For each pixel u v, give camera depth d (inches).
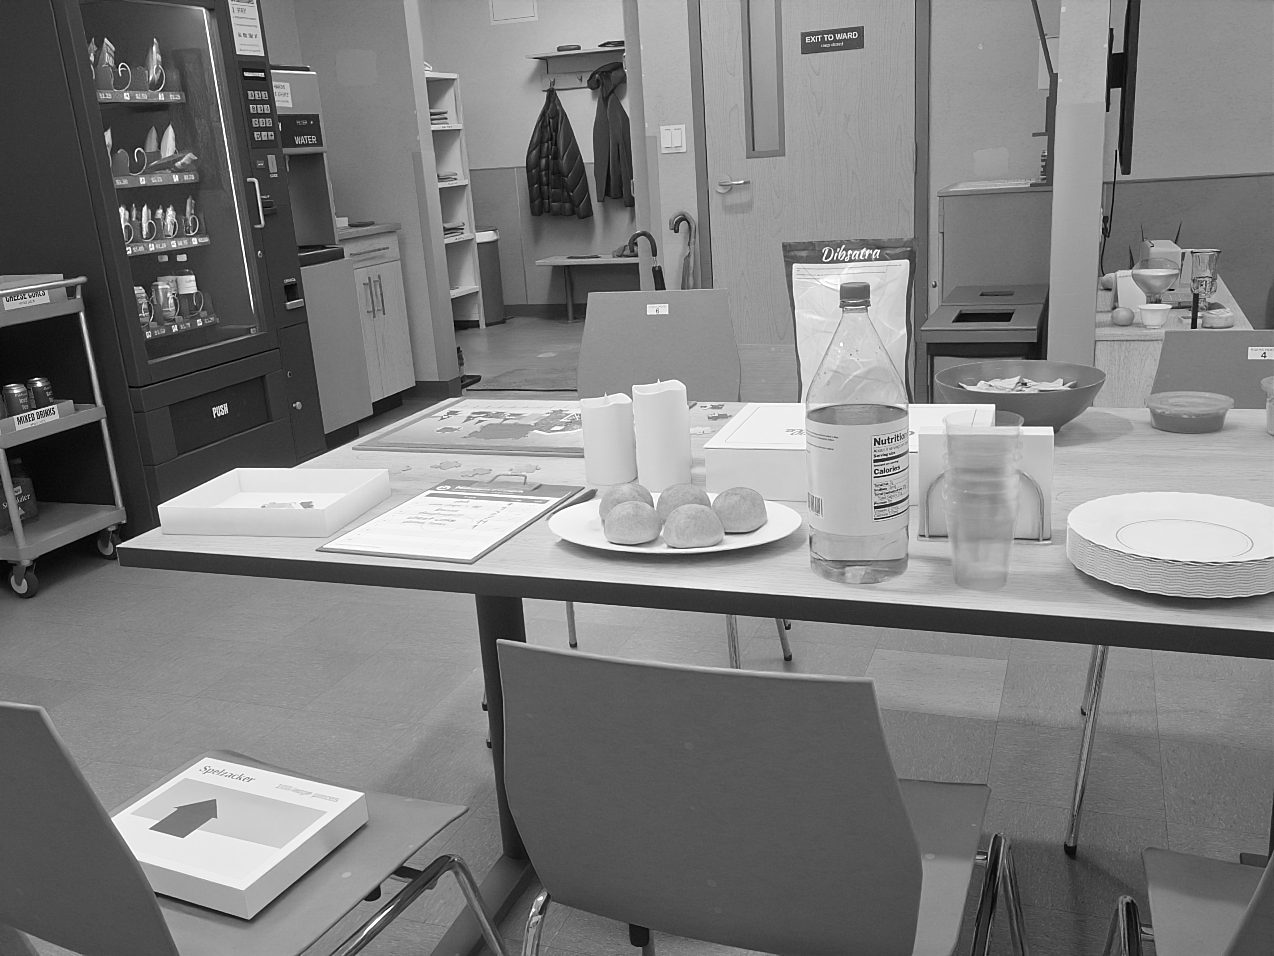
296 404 176.60
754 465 62.12
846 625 118.21
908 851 38.80
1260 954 32.03
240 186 165.60
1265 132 175.89
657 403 63.82
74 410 148.00
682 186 208.77
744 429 65.77
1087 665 106.36
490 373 263.77
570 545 57.62
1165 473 62.40
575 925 75.90
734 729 38.47
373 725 104.33
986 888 49.09
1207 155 179.28
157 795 56.54
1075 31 124.88
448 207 323.79
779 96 198.29
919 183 194.22
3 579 149.53
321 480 69.05
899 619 48.17
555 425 80.82
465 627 124.27
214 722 107.08
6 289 132.69
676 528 54.98
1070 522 49.77
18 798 41.23
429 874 52.72
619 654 115.14
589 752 41.45
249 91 165.48
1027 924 73.22
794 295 75.60
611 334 107.02
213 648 123.51
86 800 39.61
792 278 75.44
